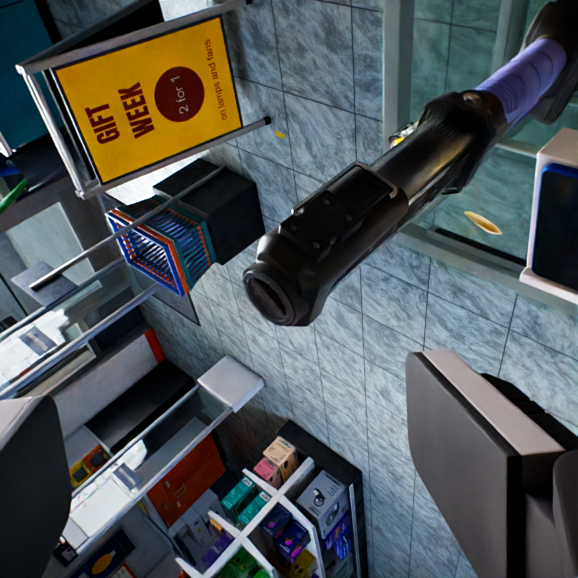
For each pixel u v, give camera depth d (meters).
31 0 2.780
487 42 1.492
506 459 0.062
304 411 3.852
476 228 1.880
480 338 2.193
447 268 2.082
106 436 4.842
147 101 1.929
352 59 1.813
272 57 2.047
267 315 0.295
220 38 1.956
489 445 0.066
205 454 5.656
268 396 4.151
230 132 2.177
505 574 0.066
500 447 0.064
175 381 5.181
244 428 5.033
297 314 0.277
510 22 0.715
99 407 5.013
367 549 4.684
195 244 2.480
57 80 1.739
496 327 2.098
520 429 0.067
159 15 2.117
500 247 1.861
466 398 0.076
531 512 0.061
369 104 1.873
